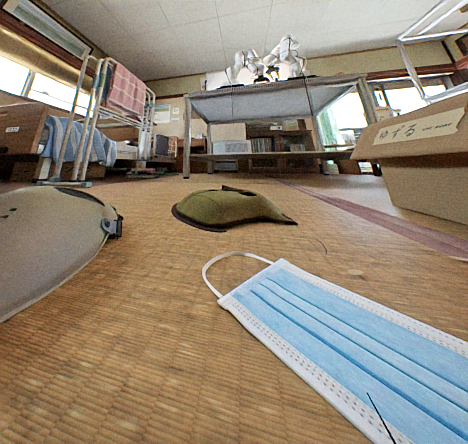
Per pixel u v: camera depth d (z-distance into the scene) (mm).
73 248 138
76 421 55
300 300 102
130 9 1904
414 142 254
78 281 122
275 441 50
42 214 146
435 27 2160
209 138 2048
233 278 124
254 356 73
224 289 113
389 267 137
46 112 952
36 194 166
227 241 186
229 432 52
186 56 2719
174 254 159
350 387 62
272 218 248
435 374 66
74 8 1891
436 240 184
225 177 1313
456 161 240
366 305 99
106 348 77
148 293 110
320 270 133
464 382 63
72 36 2041
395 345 76
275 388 63
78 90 864
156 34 2264
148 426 54
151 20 2047
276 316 92
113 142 1435
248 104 1528
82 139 815
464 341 78
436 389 61
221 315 93
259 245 176
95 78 917
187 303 102
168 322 89
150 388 63
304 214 289
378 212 297
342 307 97
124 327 87
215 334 83
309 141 2041
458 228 224
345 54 2636
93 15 1979
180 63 2898
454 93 1331
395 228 220
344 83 1087
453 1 1821
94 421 55
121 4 1845
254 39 2357
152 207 345
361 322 88
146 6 1869
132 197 459
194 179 1107
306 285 116
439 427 53
